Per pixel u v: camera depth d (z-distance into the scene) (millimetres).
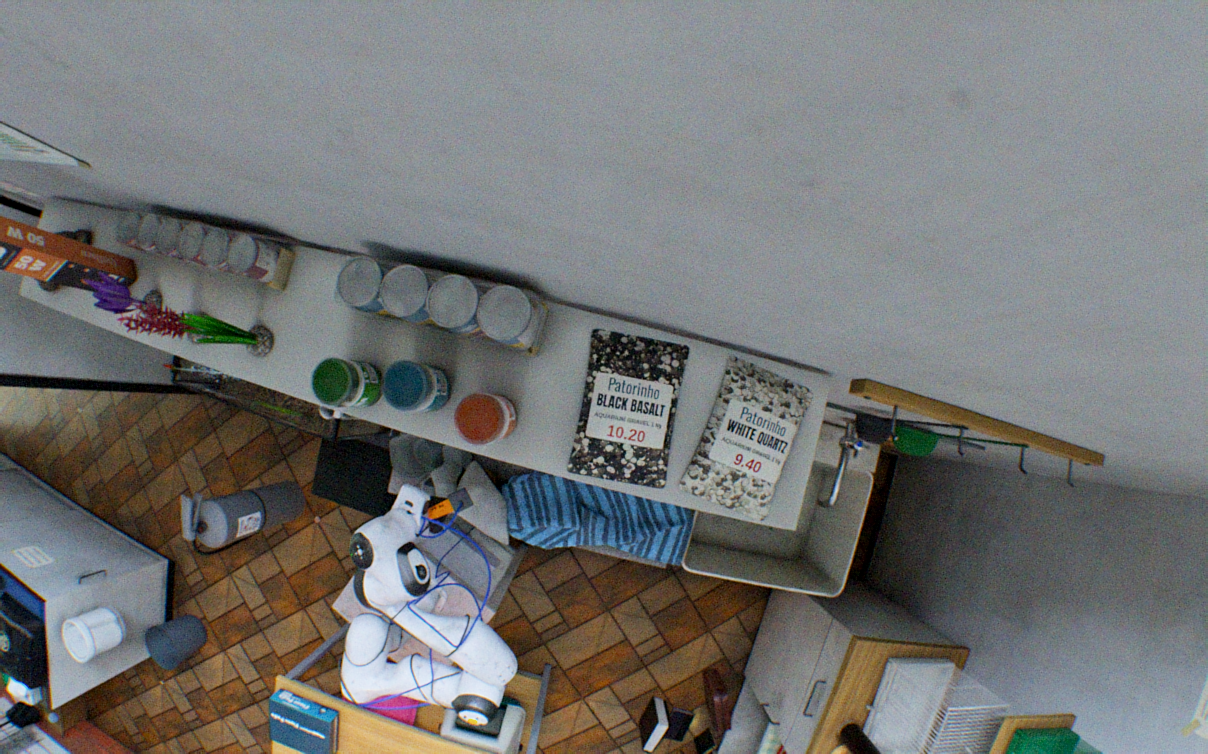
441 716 1994
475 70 183
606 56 159
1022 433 608
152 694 2144
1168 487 719
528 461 633
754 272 350
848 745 1218
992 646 1243
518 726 1838
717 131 190
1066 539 1097
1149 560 802
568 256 439
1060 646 988
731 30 130
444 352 641
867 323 385
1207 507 681
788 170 202
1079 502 1086
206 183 428
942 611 1545
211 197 487
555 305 644
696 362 639
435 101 214
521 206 339
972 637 1346
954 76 114
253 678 2161
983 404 547
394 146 275
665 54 150
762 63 141
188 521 1482
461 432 537
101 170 433
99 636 1440
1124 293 178
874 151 167
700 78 158
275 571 2198
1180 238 123
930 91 124
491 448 634
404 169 311
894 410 631
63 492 2214
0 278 867
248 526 1769
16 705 1697
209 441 2235
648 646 2181
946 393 554
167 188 477
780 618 1931
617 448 605
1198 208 104
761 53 137
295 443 2235
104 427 2238
